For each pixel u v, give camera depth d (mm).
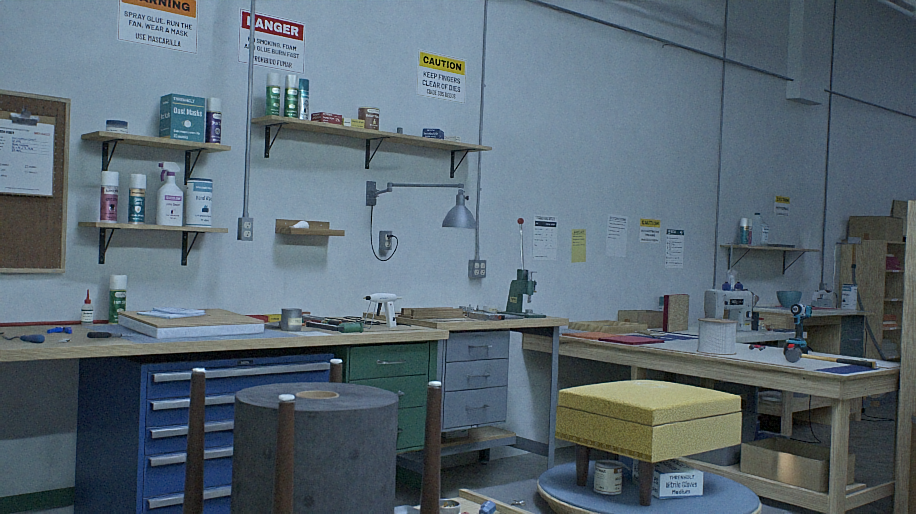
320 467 1554
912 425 3719
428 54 4769
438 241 4866
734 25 6713
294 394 1702
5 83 3410
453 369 4197
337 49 4391
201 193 3773
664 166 6200
